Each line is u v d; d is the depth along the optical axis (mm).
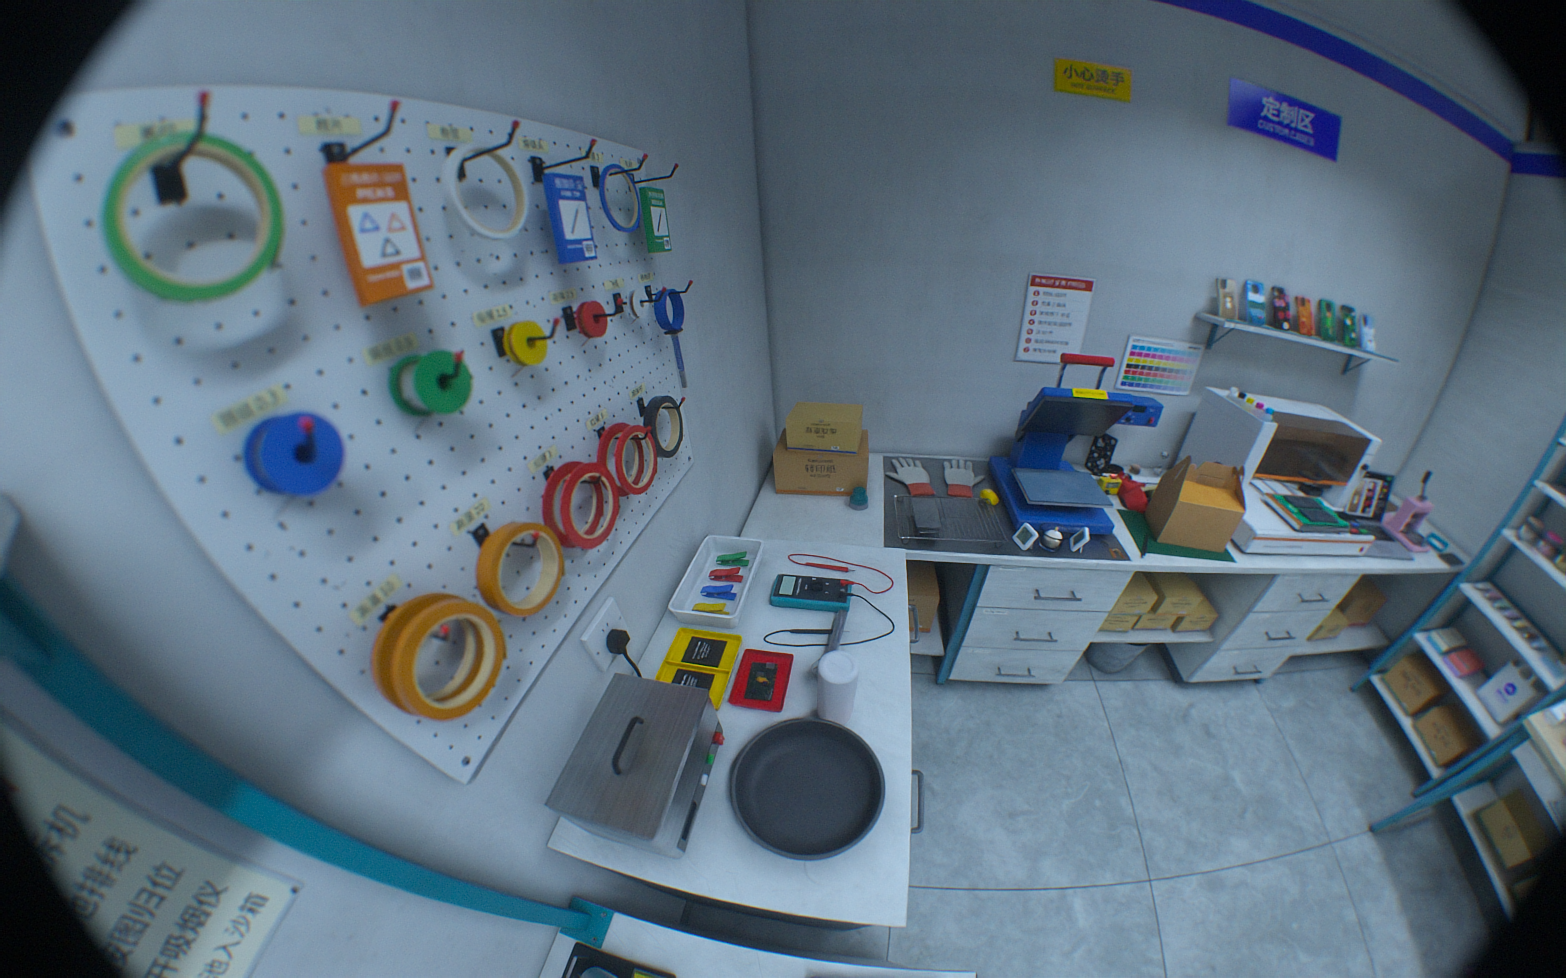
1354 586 1207
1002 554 1120
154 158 63
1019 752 1289
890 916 368
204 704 133
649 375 667
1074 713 1383
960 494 1365
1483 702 537
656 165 616
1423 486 858
